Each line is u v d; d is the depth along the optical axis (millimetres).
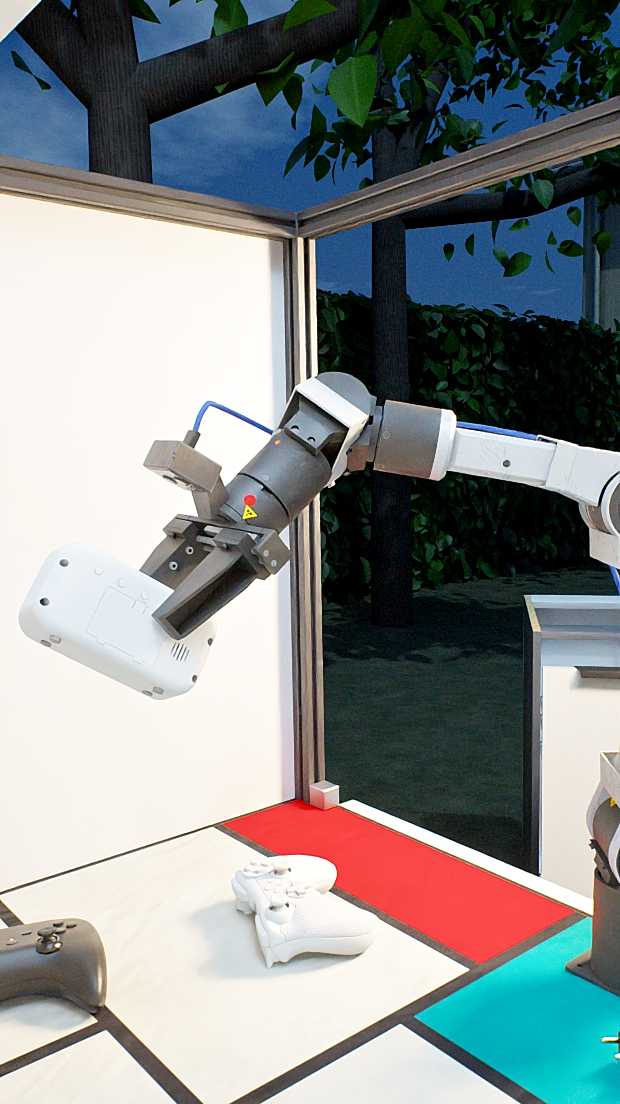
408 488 6526
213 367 1075
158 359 1028
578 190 6326
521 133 838
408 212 6304
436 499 8491
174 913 903
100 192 939
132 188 961
